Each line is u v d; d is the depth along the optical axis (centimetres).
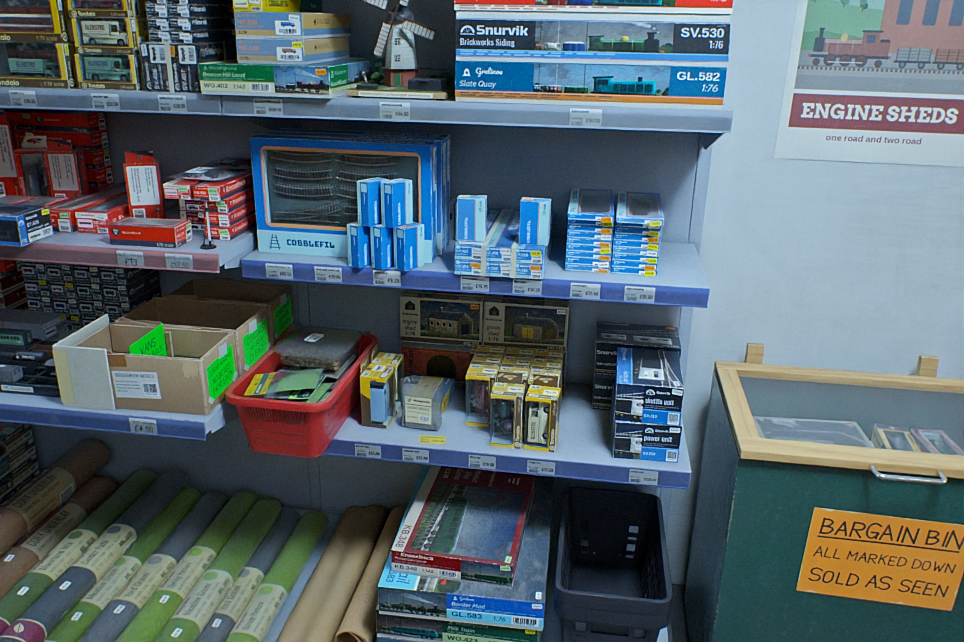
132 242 170.0
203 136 204.2
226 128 202.6
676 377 172.5
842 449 156.1
